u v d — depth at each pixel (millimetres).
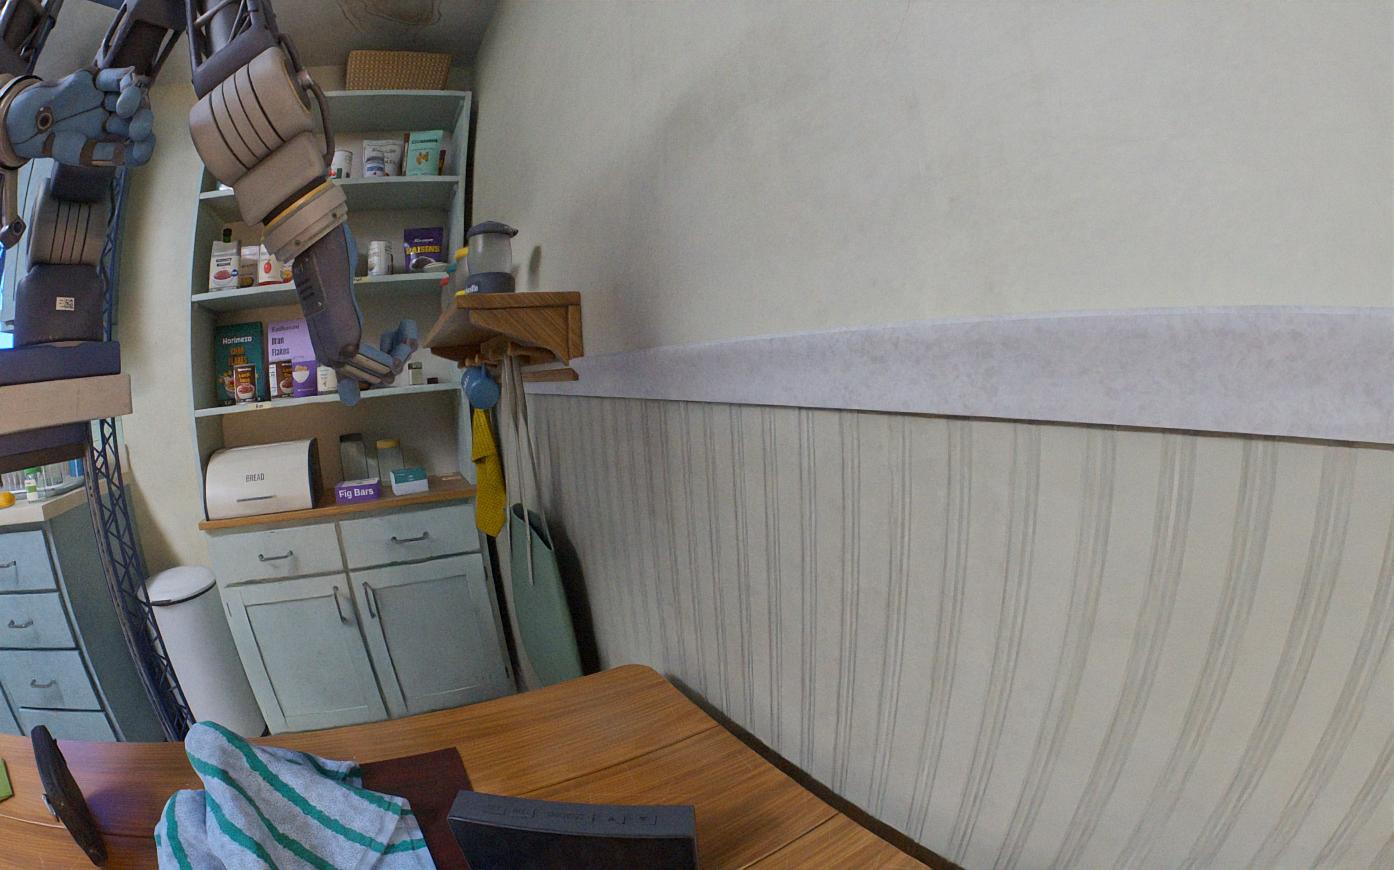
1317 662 104
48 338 231
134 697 715
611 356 592
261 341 1232
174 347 1110
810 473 378
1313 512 117
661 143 502
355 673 1228
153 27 198
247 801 196
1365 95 63
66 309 253
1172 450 177
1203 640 158
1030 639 240
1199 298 159
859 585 346
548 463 914
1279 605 127
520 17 1002
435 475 1641
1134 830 167
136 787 185
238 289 1047
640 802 351
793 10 328
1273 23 89
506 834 251
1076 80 183
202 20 173
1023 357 228
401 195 1405
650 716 475
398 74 1251
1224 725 140
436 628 1382
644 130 529
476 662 1449
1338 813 66
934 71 249
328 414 1443
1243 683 136
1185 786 149
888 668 327
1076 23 172
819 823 317
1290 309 114
